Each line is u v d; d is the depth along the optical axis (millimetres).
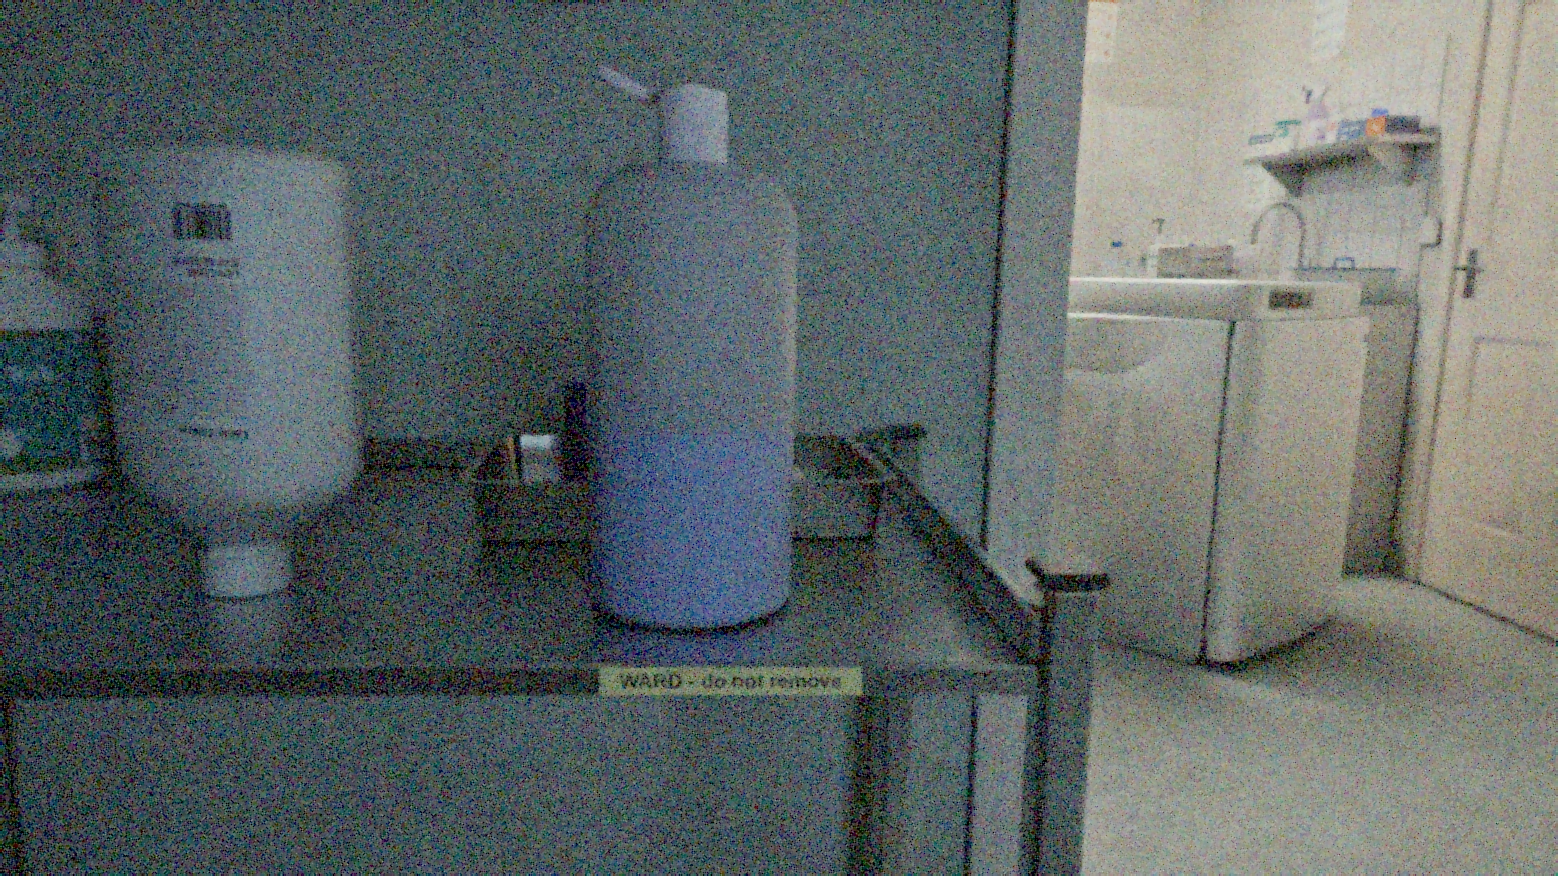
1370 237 3876
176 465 444
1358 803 2103
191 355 431
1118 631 2919
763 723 887
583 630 449
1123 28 5076
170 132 778
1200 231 5147
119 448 479
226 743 854
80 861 861
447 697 862
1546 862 1915
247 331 426
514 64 788
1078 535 2976
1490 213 3325
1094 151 5152
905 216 828
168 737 850
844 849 911
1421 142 3553
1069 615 422
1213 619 2728
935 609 487
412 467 791
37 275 679
